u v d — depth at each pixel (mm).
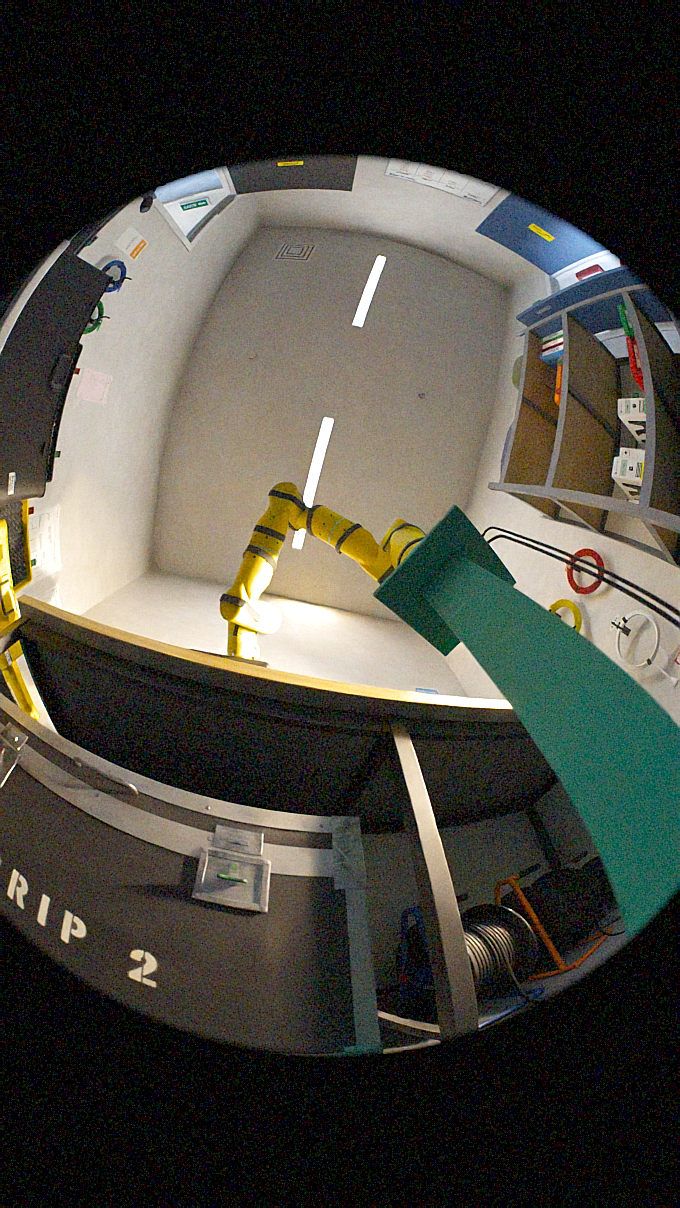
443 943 143
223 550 2548
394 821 867
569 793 121
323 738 623
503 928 230
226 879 226
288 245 1085
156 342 1185
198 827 294
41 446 404
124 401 1260
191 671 533
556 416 1037
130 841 224
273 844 306
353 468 2290
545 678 204
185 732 615
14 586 767
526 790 911
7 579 434
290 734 614
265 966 117
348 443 2195
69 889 95
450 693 1900
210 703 506
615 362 504
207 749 642
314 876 269
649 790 62
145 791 309
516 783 850
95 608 1652
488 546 465
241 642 883
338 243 1099
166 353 1381
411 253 1135
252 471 2264
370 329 1700
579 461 824
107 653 509
